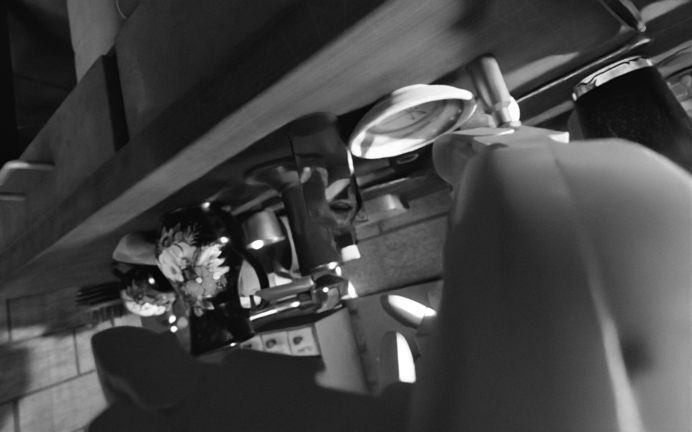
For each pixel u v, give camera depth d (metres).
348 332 0.856
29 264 0.402
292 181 0.292
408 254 0.805
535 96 0.298
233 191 0.342
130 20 0.304
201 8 0.246
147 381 0.063
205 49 0.243
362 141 0.261
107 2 0.669
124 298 0.556
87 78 0.353
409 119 0.259
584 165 0.052
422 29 0.169
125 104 0.307
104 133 0.329
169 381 0.062
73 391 1.219
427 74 0.215
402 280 0.812
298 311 0.988
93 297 0.953
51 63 1.167
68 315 1.277
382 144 0.279
